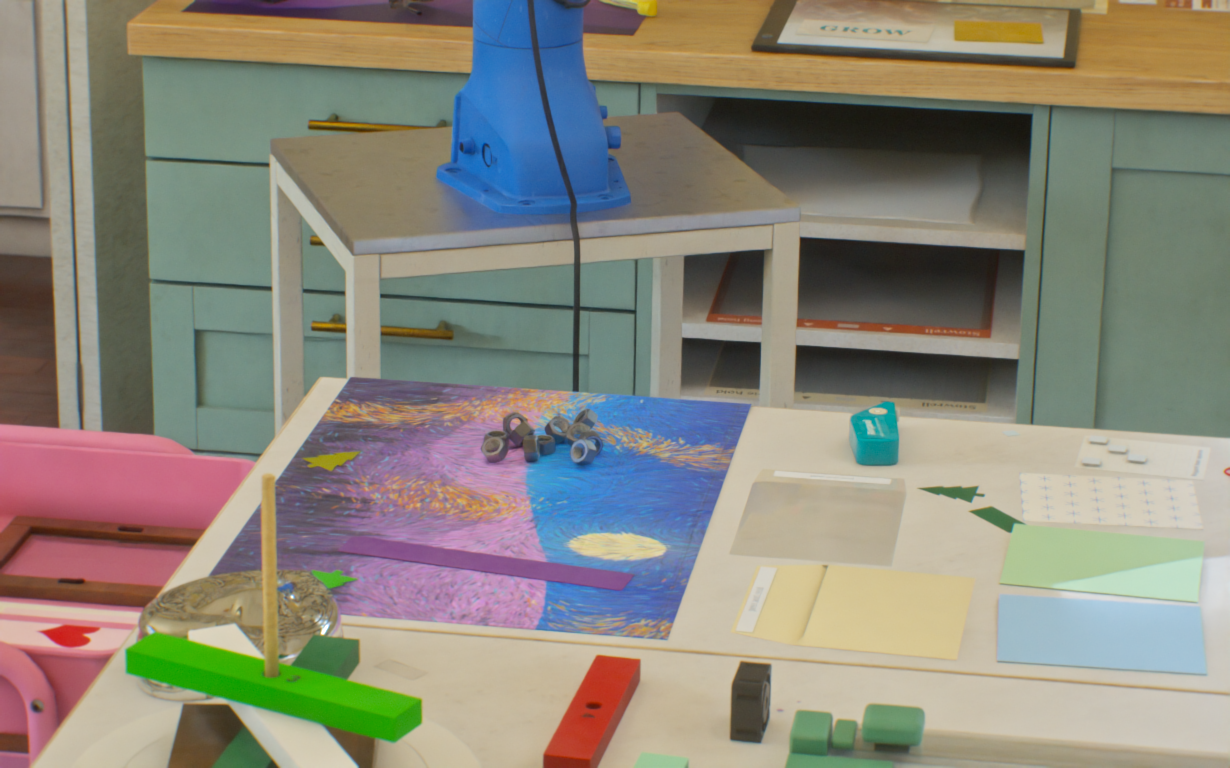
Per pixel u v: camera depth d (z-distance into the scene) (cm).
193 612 214.8
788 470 255.4
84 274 438.2
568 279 381.0
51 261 590.8
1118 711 214.6
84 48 427.7
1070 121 366.0
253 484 250.7
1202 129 364.0
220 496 276.4
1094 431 265.0
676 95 389.3
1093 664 221.4
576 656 221.5
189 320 390.0
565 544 240.0
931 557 239.1
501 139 321.7
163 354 391.9
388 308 385.7
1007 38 371.8
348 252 312.1
